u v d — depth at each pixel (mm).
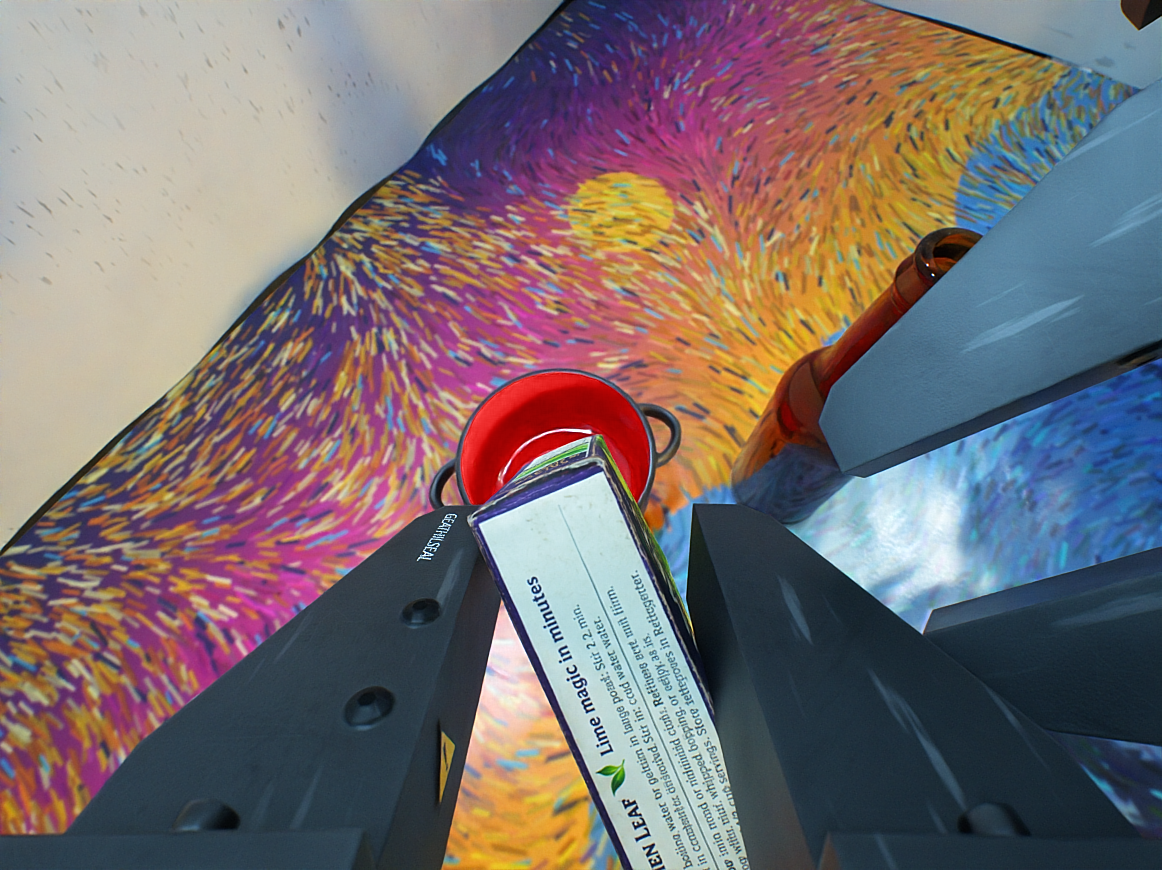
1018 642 84
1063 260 85
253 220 440
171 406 441
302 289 479
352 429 425
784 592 92
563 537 97
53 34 297
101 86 324
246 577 386
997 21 548
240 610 377
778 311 447
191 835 52
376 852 56
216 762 66
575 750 100
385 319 463
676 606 109
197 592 383
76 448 413
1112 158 83
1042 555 366
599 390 362
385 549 105
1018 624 84
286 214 457
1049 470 387
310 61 415
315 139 452
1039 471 387
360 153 491
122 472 421
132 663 367
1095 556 364
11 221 315
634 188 505
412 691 74
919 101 529
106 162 342
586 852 316
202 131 376
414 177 523
